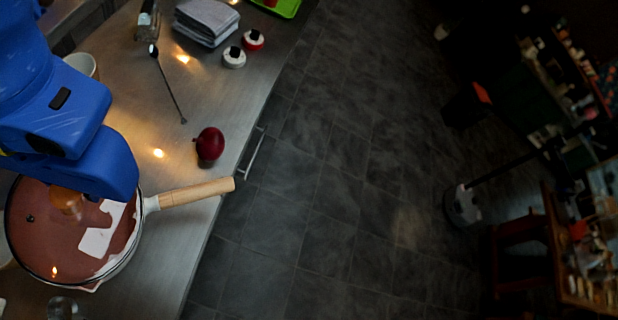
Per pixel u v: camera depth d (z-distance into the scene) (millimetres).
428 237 1861
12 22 84
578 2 2142
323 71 2088
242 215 1350
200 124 616
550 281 1484
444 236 1942
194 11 672
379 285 1525
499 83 3027
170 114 590
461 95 2390
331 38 2337
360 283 1479
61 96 136
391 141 2099
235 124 660
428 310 1599
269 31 860
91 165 174
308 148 1712
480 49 3227
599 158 3741
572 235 1557
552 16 2439
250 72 750
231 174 603
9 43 88
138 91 571
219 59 720
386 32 2885
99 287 382
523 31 2769
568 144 3520
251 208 1388
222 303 1126
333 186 1677
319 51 2177
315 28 2300
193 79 656
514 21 2718
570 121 2998
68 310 334
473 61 3419
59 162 160
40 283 324
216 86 680
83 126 145
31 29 105
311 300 1317
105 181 184
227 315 1111
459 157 2487
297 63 1997
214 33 671
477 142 2813
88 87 156
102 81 533
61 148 134
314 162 1688
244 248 1284
